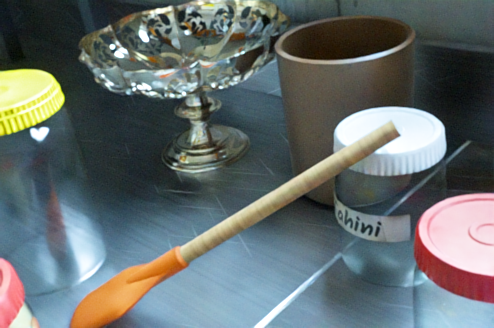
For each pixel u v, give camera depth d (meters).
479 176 0.548
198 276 0.480
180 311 0.449
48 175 0.657
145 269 0.428
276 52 0.510
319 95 0.484
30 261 0.527
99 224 0.562
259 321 0.430
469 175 0.551
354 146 0.386
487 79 0.563
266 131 0.678
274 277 0.467
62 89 0.873
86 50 0.619
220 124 0.709
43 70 0.954
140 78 0.519
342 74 0.469
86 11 0.789
